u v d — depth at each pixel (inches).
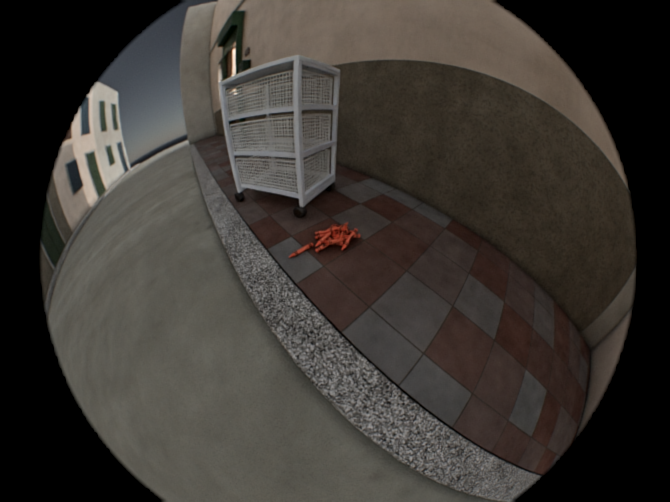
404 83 24.31
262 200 34.72
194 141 151.11
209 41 61.65
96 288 17.35
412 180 37.04
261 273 21.85
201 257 28.71
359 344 16.45
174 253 28.95
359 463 10.33
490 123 17.81
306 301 19.56
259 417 13.36
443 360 14.90
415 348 16.06
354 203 34.69
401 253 25.54
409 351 15.87
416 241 27.67
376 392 13.15
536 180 16.01
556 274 17.41
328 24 20.78
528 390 9.60
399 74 23.47
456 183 29.51
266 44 36.86
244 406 13.93
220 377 15.71
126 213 44.36
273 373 17.27
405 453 8.66
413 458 8.13
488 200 25.76
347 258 24.36
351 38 22.09
